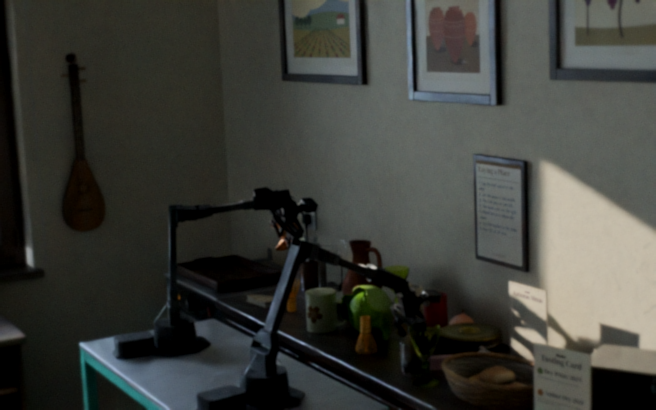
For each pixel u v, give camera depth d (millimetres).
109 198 4730
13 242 4659
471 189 3348
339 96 3998
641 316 2770
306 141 4265
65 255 4667
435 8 3391
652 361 2496
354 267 3025
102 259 4747
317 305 3438
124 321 4828
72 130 4619
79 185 4608
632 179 2744
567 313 3019
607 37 2752
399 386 2914
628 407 2450
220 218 4990
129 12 4677
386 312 3302
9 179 4621
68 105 4599
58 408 4731
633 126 2721
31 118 4532
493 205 3235
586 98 2858
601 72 2766
